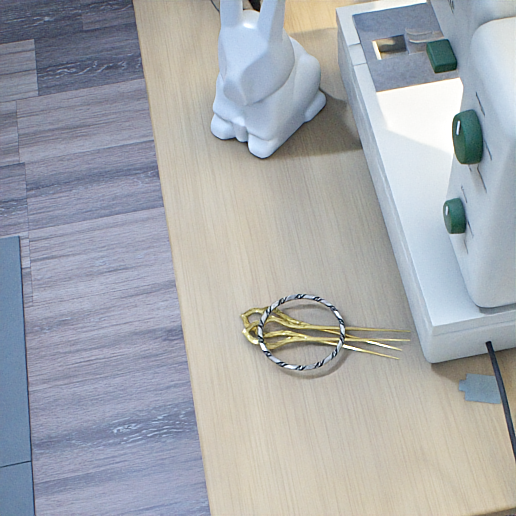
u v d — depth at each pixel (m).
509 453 0.678
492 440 0.683
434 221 0.691
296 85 0.789
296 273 0.761
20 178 1.777
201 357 0.726
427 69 0.763
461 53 0.574
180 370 1.563
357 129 0.833
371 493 0.667
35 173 1.782
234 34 0.745
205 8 0.916
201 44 0.892
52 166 1.789
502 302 0.636
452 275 0.667
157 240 1.695
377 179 0.760
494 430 0.687
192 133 0.838
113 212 1.730
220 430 0.695
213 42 0.893
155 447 1.497
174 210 0.796
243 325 0.739
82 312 1.626
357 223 0.783
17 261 1.677
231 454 0.685
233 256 0.771
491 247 0.576
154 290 1.643
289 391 0.709
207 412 0.703
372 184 0.803
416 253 0.677
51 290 1.650
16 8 2.007
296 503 0.665
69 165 1.788
